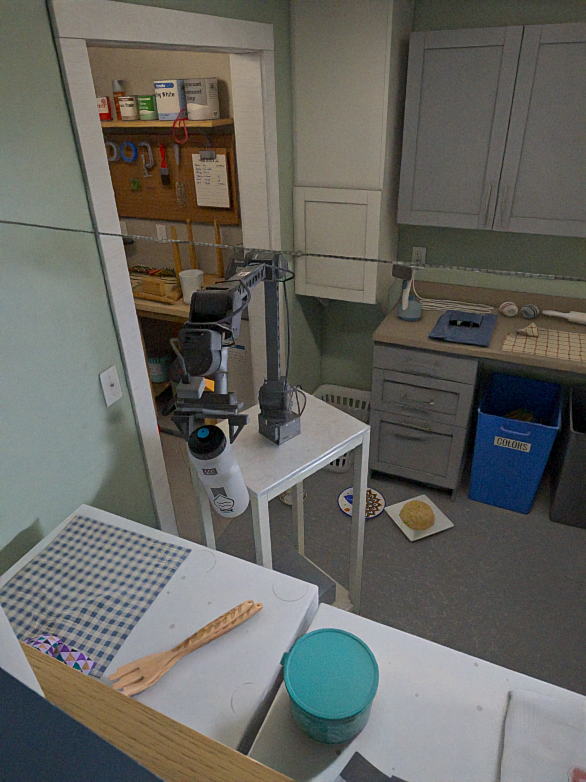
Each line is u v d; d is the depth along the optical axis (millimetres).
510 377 2803
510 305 2572
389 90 2156
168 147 3046
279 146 2302
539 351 2265
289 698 893
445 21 2243
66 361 1436
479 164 2182
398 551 2516
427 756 860
